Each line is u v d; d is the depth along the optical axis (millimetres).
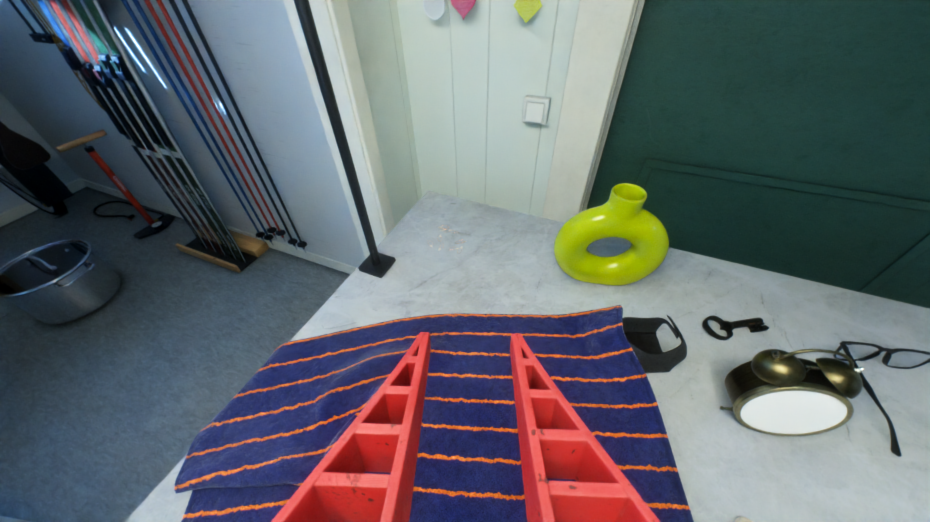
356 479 87
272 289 1774
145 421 1310
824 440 480
